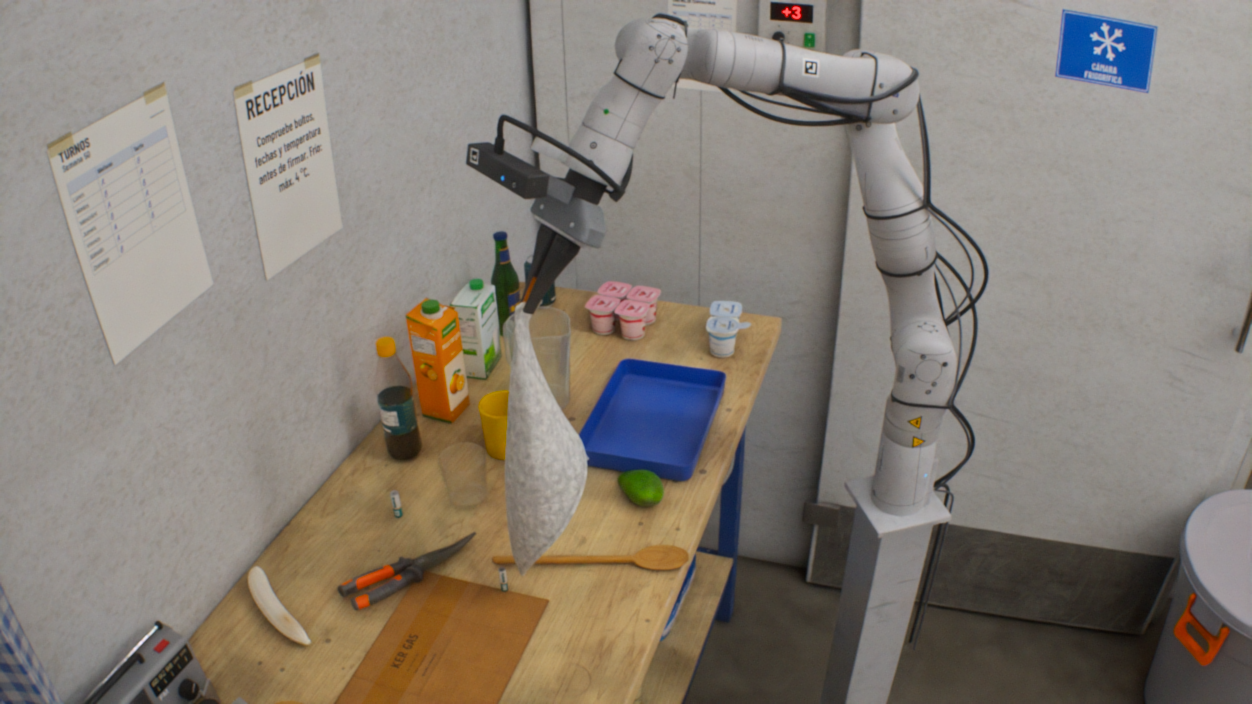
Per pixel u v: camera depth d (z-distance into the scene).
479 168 1.026
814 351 2.231
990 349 1.992
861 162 1.229
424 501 1.527
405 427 1.579
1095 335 1.884
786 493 2.483
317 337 1.500
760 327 1.984
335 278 1.524
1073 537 2.165
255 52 1.223
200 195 1.175
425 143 1.732
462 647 1.251
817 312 2.174
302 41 1.320
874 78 1.101
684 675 1.994
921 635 2.358
